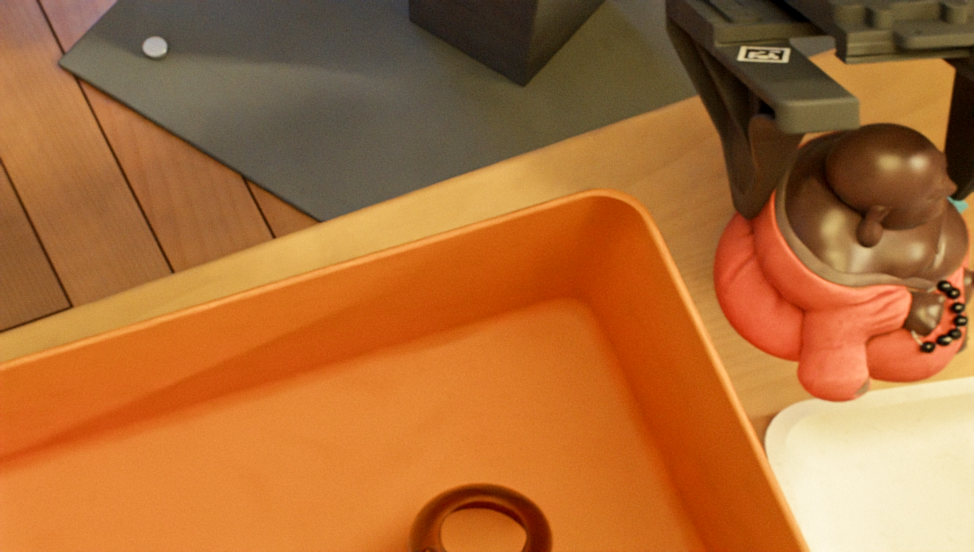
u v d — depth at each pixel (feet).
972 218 2.976
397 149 5.843
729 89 2.288
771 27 2.177
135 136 5.884
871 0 2.070
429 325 2.851
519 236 2.488
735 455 2.442
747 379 2.926
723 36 2.172
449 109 5.867
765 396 2.922
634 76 5.895
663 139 2.991
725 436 2.452
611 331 2.871
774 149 2.235
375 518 2.867
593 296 2.868
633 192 2.976
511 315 2.920
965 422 2.901
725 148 2.397
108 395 2.659
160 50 5.854
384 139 5.848
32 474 2.871
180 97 5.862
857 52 2.045
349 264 2.381
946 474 2.895
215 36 5.898
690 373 2.494
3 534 2.854
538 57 5.716
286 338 2.650
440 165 5.836
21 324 5.778
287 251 2.951
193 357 2.592
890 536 2.877
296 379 2.897
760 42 2.185
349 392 2.901
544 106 5.874
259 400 2.896
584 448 2.891
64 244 5.821
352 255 2.951
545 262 2.679
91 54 5.883
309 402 2.897
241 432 2.887
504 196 2.971
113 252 5.819
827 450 2.894
